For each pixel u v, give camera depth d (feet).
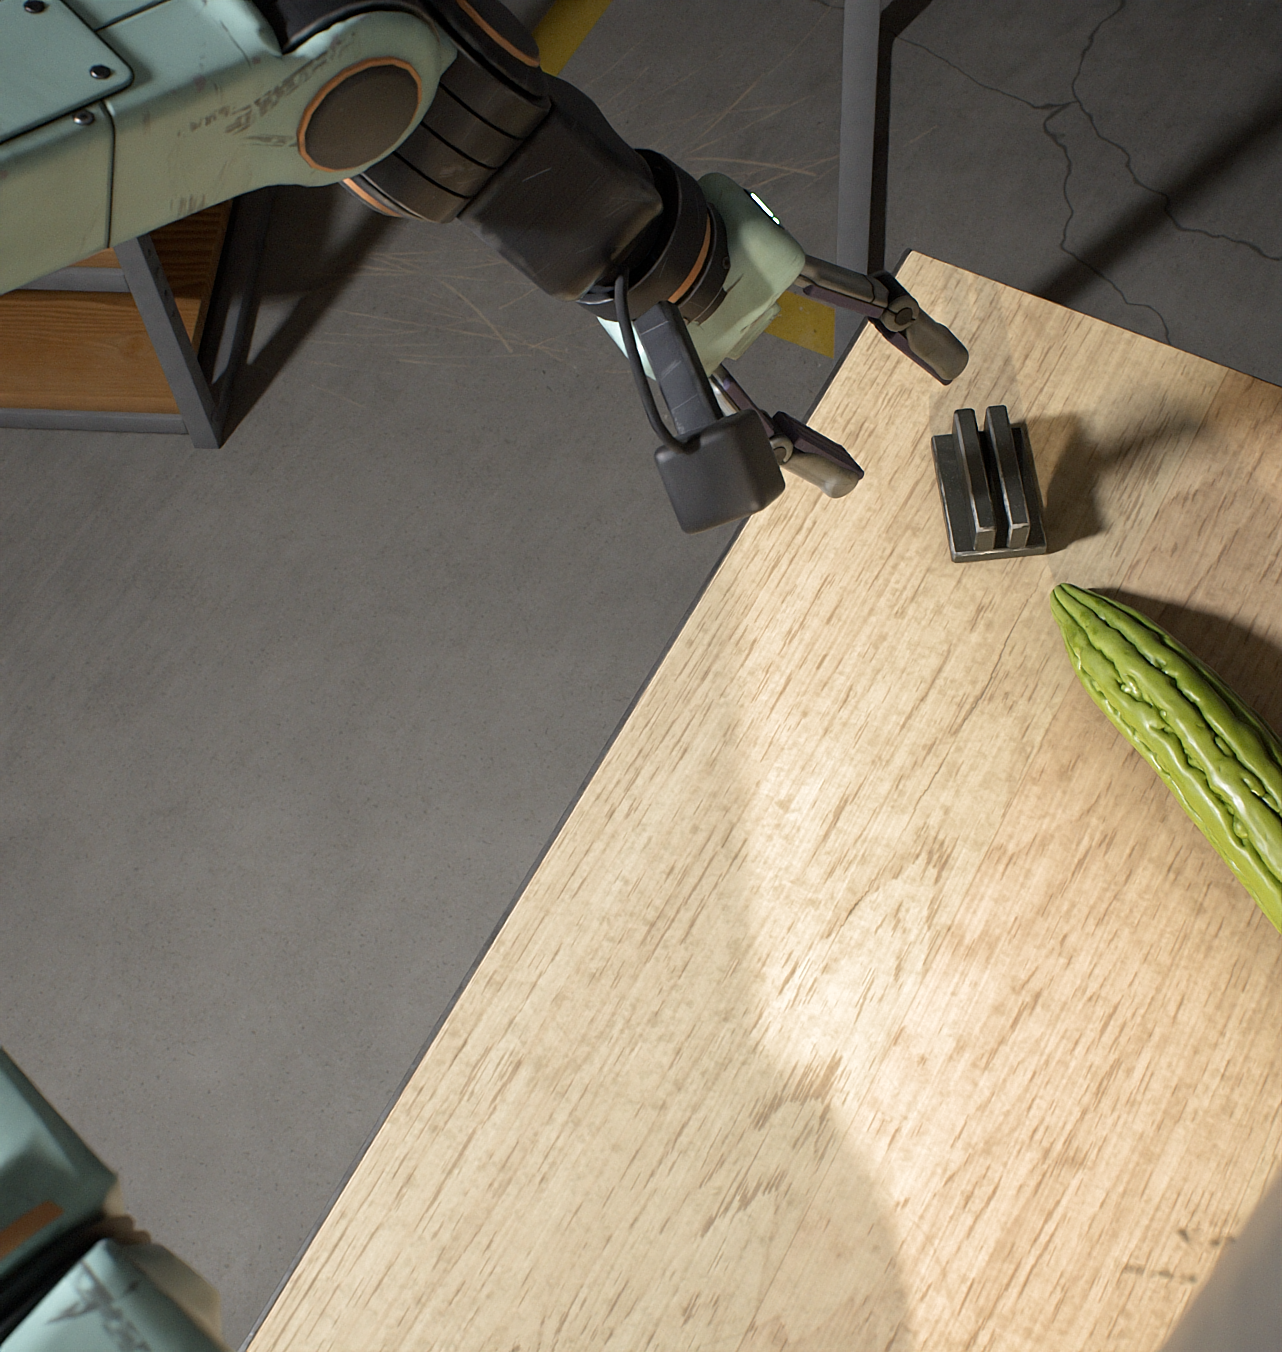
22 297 6.219
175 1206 5.098
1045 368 2.530
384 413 6.213
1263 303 6.250
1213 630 2.345
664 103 6.752
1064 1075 2.109
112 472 6.158
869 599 2.386
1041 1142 2.077
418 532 6.004
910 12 6.892
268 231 6.574
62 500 6.118
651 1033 2.151
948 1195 2.056
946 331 2.222
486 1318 2.021
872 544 2.422
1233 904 2.188
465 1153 2.100
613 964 2.189
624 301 1.833
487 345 6.316
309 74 1.498
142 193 1.484
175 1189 5.118
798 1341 1.997
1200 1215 2.035
